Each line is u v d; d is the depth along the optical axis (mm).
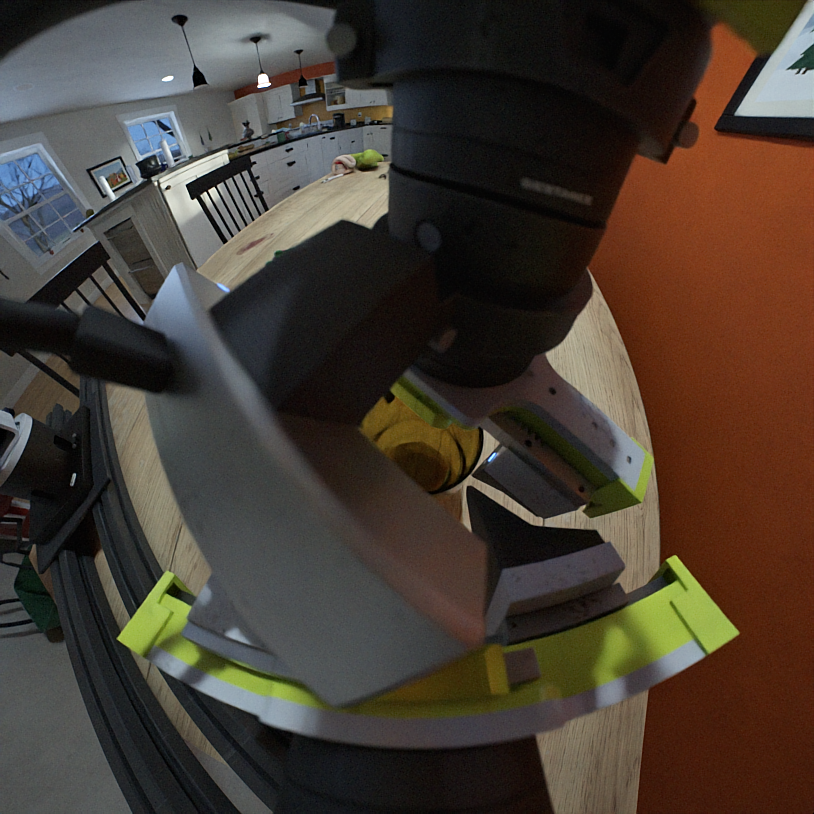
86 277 348
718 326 362
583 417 78
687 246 435
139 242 1104
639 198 619
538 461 82
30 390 1151
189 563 166
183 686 76
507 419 90
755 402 249
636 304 762
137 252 1184
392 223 55
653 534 176
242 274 404
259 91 2573
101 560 139
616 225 834
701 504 353
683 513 406
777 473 176
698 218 361
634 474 67
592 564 52
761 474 209
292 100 2864
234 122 2973
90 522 158
